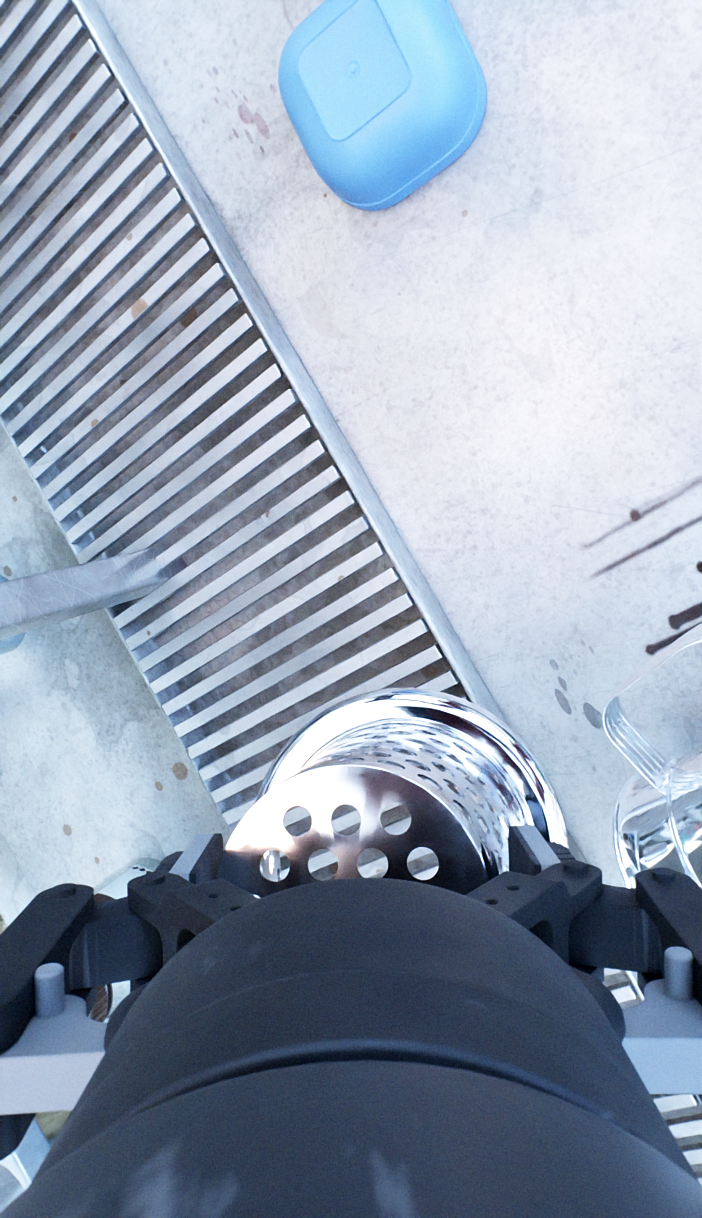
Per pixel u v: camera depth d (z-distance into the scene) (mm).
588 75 414
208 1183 53
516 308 451
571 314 440
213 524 526
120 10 511
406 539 504
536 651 485
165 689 587
